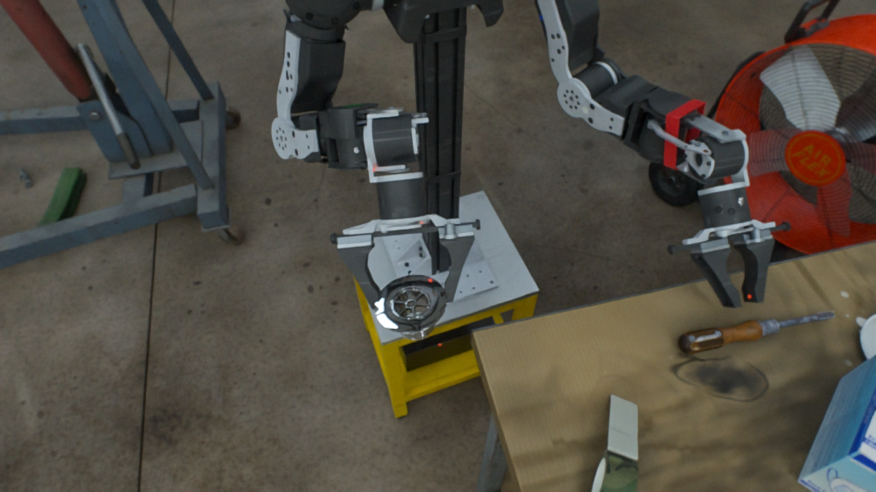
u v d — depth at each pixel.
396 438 1.516
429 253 1.220
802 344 0.735
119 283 1.804
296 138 0.757
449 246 0.663
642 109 0.770
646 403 0.687
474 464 1.477
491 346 0.732
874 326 0.734
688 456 0.650
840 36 1.398
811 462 0.628
